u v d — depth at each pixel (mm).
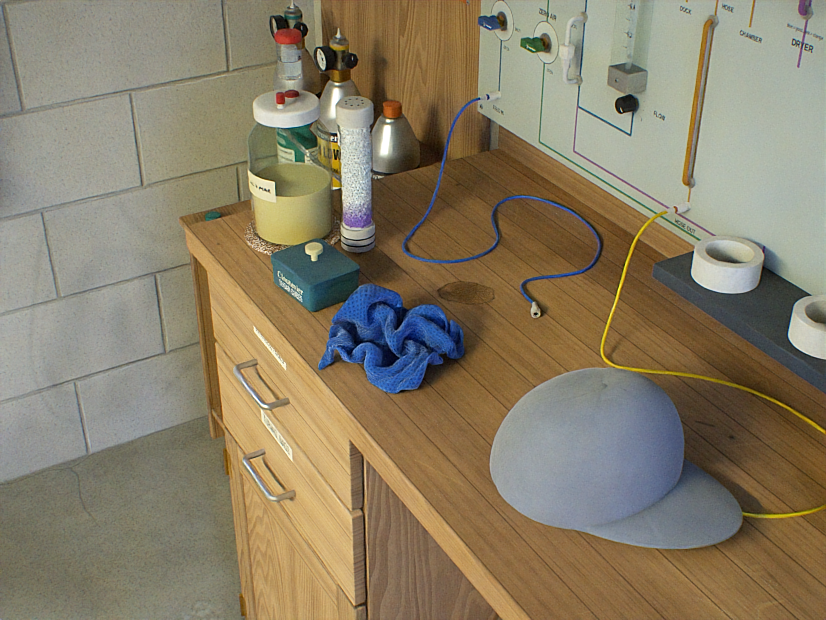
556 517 1092
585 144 1467
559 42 1456
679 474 1117
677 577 1045
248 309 1456
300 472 1510
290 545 1660
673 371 1310
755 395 1278
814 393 1281
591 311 1424
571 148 1495
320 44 2348
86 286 2361
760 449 1199
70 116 2175
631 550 1074
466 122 1887
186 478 2494
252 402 1615
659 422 1080
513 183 1725
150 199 2342
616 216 1608
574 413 1082
